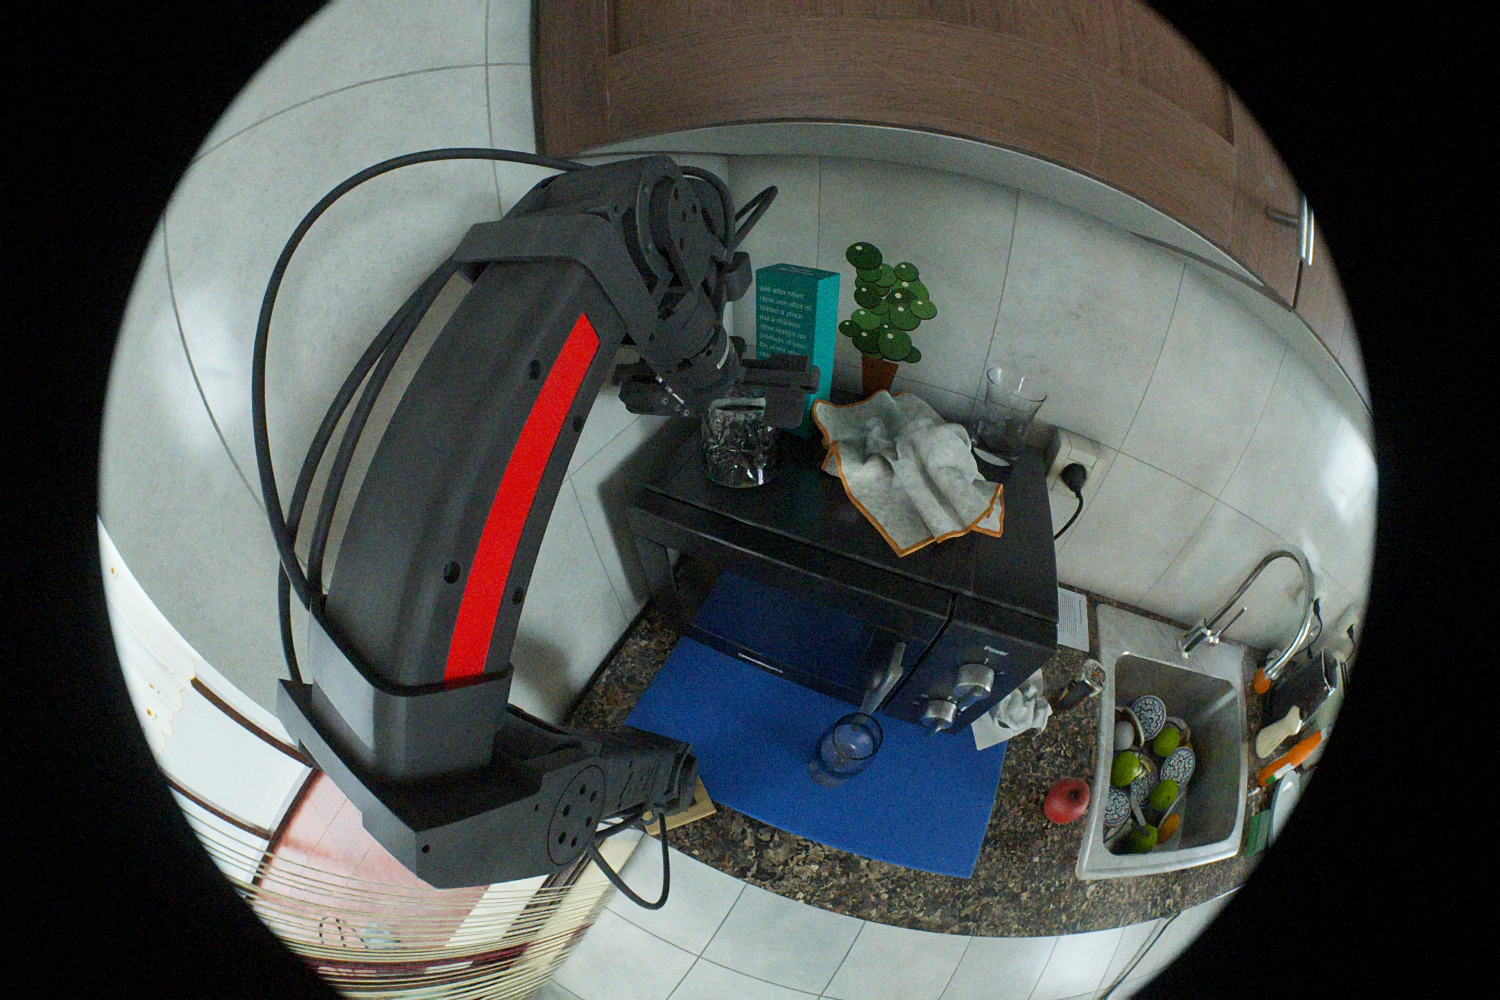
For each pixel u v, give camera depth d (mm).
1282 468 225
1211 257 109
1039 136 108
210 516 93
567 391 127
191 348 59
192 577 77
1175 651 444
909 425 434
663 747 292
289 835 516
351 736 61
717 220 222
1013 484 425
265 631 134
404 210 164
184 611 66
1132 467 432
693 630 542
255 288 91
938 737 450
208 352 73
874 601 337
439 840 54
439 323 229
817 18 109
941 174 356
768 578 385
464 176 190
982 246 390
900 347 532
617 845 942
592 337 135
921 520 384
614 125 195
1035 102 96
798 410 312
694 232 170
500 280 117
